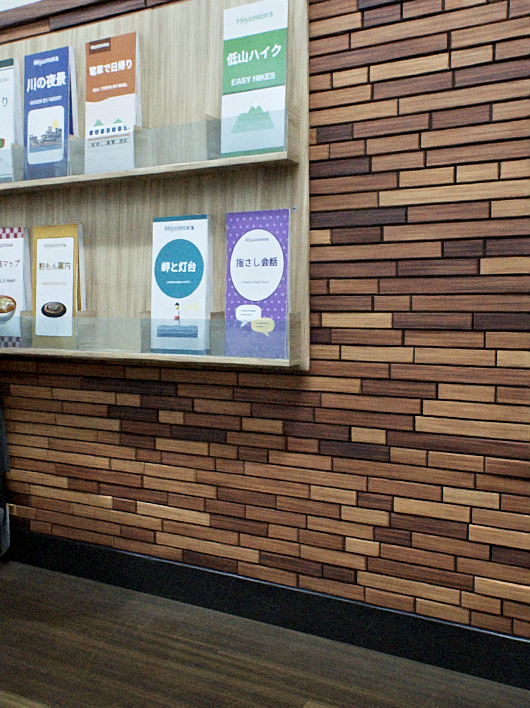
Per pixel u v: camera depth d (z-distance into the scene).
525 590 0.836
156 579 1.103
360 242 0.892
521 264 0.802
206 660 0.915
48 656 0.932
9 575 1.197
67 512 1.188
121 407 1.110
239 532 1.029
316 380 0.941
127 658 0.923
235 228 0.945
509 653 0.849
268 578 1.008
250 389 0.994
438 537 0.883
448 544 0.877
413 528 0.897
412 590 0.907
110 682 0.868
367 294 0.898
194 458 1.051
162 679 0.873
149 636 0.980
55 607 1.074
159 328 1.006
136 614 1.046
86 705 0.822
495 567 0.853
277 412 0.976
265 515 1.002
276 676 0.876
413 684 0.856
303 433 0.958
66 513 1.195
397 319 0.878
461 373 0.847
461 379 0.848
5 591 1.134
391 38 0.849
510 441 0.831
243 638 0.970
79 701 0.830
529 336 0.805
